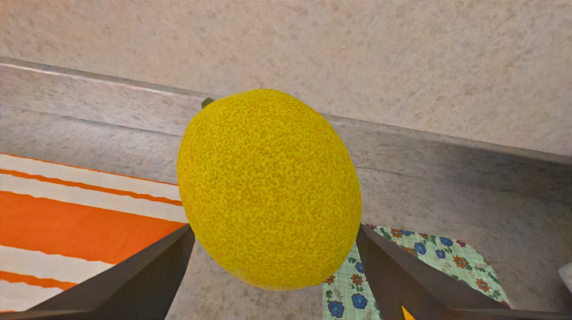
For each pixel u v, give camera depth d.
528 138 0.292
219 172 0.085
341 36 0.241
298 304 0.195
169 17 0.246
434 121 0.290
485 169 0.301
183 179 0.097
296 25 0.239
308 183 0.086
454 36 0.232
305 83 0.276
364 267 0.111
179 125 0.305
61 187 0.241
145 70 0.285
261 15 0.237
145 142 0.301
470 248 0.251
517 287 0.230
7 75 0.284
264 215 0.084
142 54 0.273
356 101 0.283
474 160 0.294
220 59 0.268
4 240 0.200
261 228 0.084
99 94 0.288
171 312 0.180
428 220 0.273
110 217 0.225
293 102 0.104
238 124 0.090
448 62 0.247
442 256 0.241
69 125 0.305
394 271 0.089
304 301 0.197
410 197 0.294
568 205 0.321
